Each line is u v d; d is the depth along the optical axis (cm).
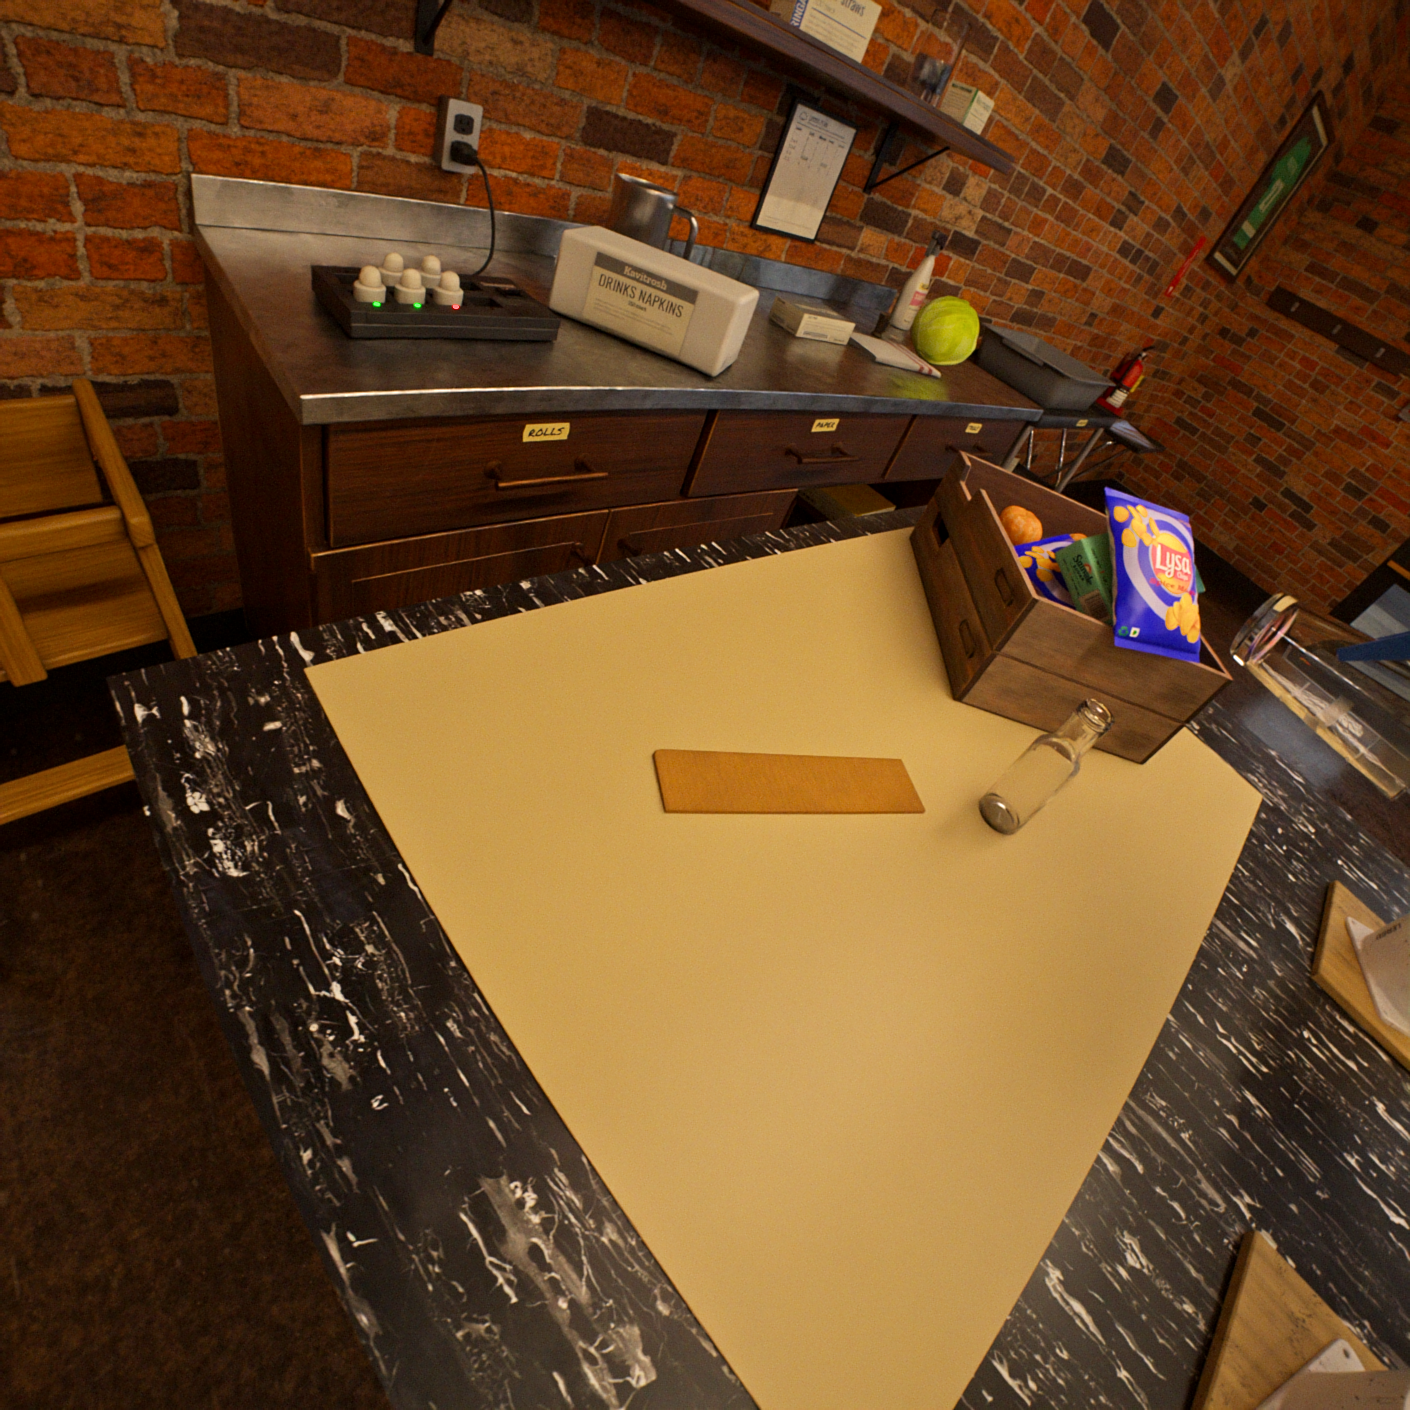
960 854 55.7
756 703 60.6
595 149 118.9
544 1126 33.2
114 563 94.9
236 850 37.4
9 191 75.1
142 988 100.3
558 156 116.1
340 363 71.8
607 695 55.5
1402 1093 52.5
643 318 99.6
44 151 74.7
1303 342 371.6
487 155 109.0
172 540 122.1
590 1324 27.8
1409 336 334.0
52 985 95.6
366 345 76.7
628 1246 30.5
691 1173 33.5
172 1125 89.7
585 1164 32.5
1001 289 229.5
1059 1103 42.4
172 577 127.0
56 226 80.6
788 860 49.9
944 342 153.7
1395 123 310.3
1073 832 62.4
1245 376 399.6
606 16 102.8
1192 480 440.9
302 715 45.2
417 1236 28.1
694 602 67.9
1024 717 71.3
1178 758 78.8
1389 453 356.0
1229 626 390.8
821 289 177.4
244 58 80.6
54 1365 68.4
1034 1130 40.6
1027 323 256.3
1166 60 190.1
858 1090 39.3
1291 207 334.4
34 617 83.9
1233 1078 48.3
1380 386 350.3
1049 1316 33.2
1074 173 205.5
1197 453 433.8
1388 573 380.1
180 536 122.6
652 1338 28.1
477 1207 29.7
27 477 87.3
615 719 54.0
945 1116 39.7
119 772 92.0
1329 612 407.4
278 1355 76.7
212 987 32.2
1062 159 197.1
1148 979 52.5
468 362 81.3
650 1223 31.3
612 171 124.0
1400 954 57.8
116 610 89.4
